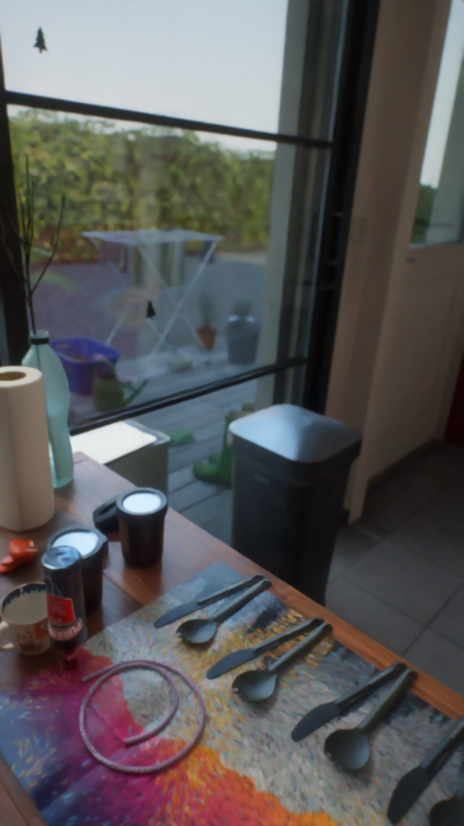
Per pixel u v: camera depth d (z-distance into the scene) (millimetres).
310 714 571
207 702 579
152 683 593
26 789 487
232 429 1476
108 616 687
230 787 498
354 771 519
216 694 587
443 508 2379
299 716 570
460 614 1782
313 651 651
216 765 516
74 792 488
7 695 575
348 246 1762
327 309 1793
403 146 1685
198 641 646
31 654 624
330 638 671
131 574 762
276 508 1439
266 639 664
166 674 601
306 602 728
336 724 563
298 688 601
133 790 492
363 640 672
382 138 1711
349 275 1821
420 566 2001
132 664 611
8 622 591
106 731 542
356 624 1717
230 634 666
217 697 584
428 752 540
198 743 535
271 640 659
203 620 683
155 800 485
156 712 565
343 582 1898
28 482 774
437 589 1889
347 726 562
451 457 2847
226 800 488
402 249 1826
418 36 1576
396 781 512
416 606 1806
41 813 470
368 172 1713
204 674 612
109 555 798
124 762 514
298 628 679
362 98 1555
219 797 490
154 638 656
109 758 518
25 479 770
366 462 2158
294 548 1454
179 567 781
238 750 531
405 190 1719
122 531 754
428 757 534
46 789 489
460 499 2458
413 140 1660
